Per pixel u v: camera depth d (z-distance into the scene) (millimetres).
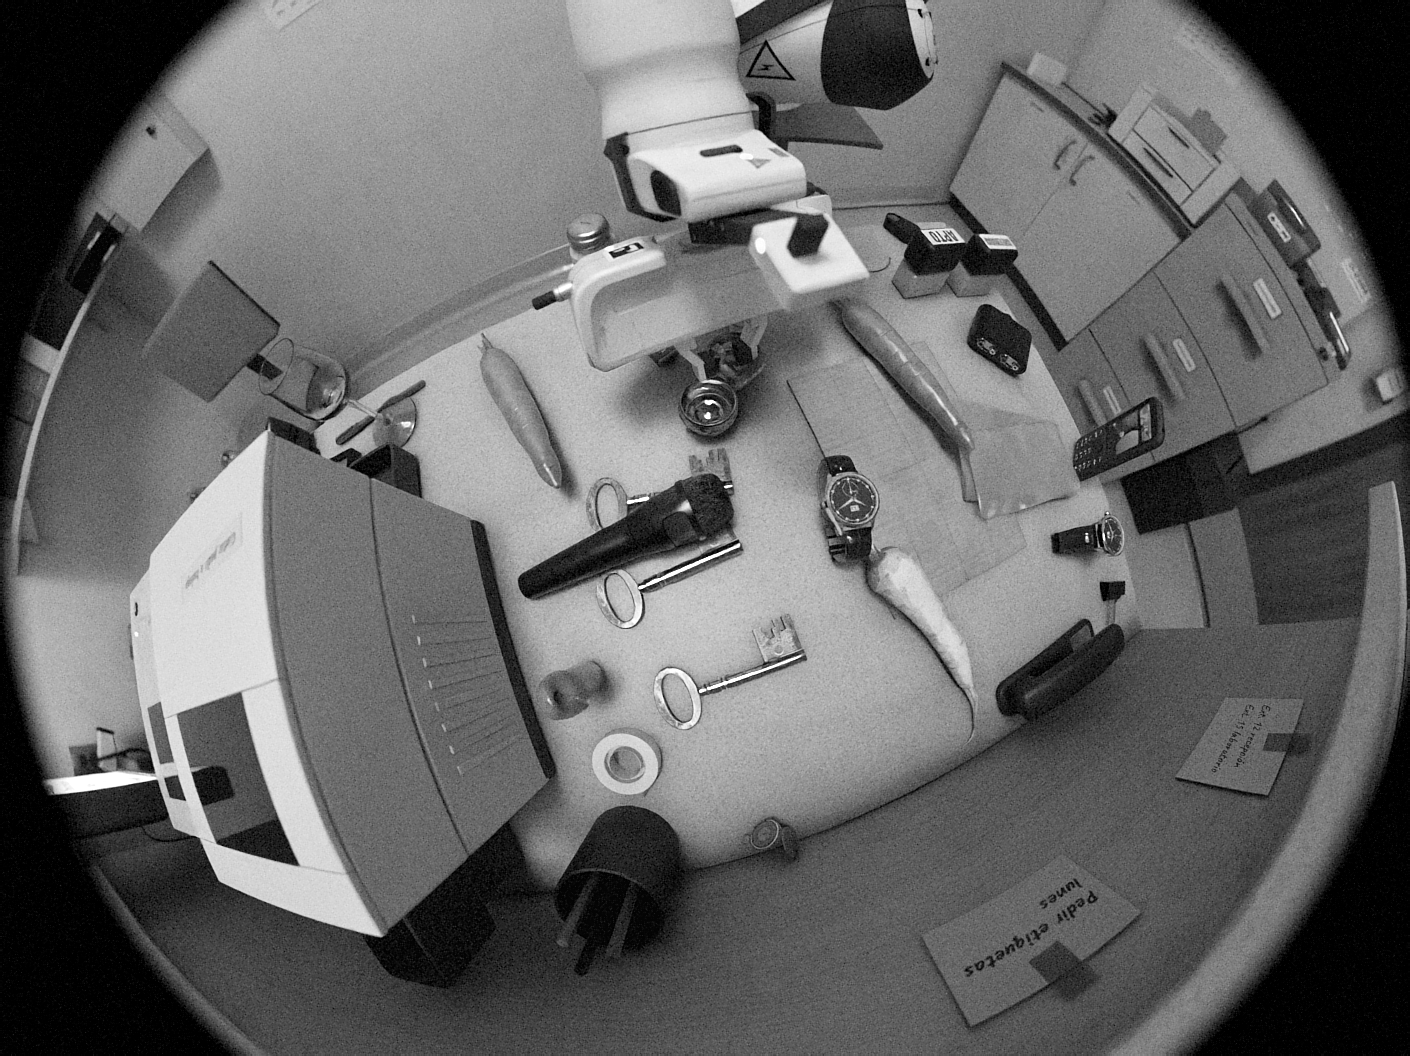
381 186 658
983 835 201
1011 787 234
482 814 192
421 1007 110
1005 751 286
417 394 383
